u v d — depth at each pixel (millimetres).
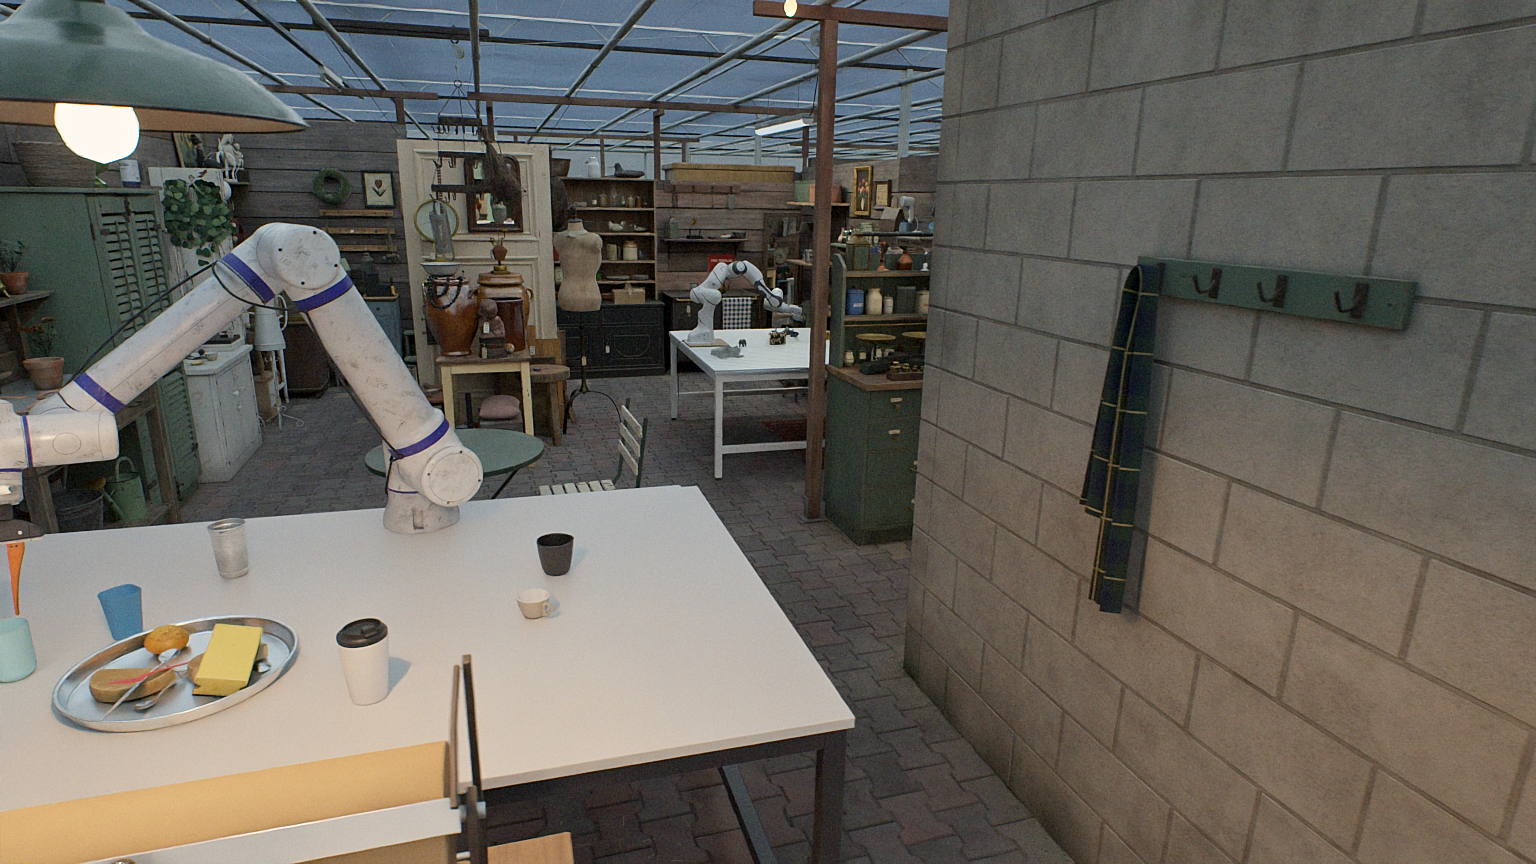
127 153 782
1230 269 1692
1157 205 1888
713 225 8920
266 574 2026
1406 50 1363
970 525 2737
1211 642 1824
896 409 4265
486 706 1518
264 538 2236
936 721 2959
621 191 8527
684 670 1645
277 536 2251
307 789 805
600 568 2090
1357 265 1463
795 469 5705
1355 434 1487
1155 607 1976
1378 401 1445
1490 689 1308
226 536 1967
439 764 843
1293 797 1656
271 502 4930
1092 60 2055
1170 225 1856
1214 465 1784
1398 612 1436
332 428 6506
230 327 5943
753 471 5647
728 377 5281
